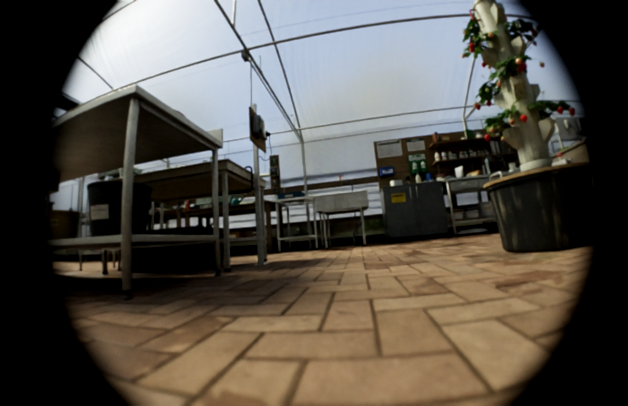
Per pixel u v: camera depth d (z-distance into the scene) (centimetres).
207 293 90.4
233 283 111.5
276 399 25.1
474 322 40.3
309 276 115.1
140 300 80.4
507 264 88.6
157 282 127.2
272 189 401.3
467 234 347.9
